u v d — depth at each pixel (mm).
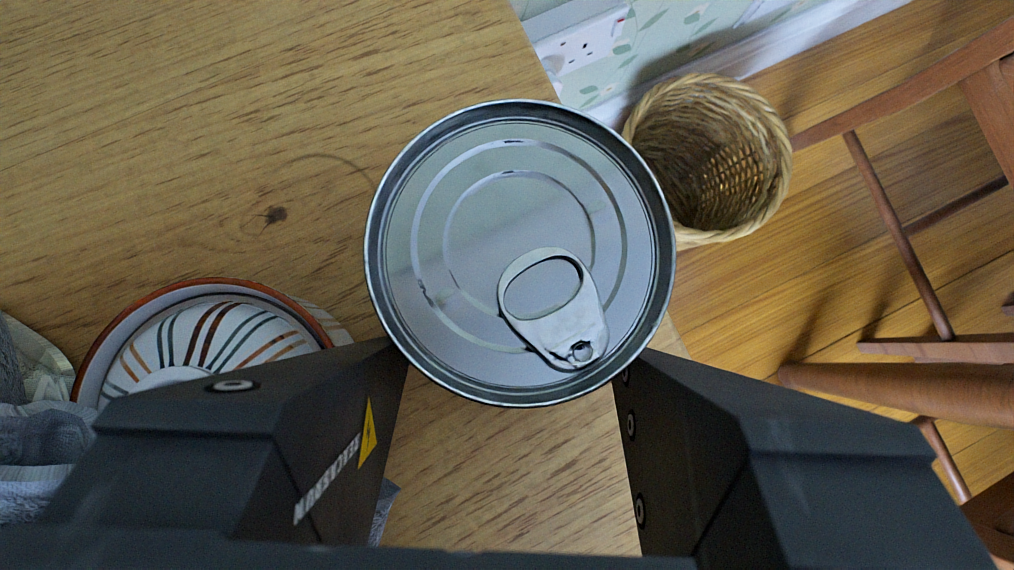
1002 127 612
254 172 224
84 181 220
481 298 129
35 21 226
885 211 815
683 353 225
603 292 131
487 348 127
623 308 130
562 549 214
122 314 156
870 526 64
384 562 57
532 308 130
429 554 57
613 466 219
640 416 128
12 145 220
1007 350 706
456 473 215
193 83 226
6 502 121
